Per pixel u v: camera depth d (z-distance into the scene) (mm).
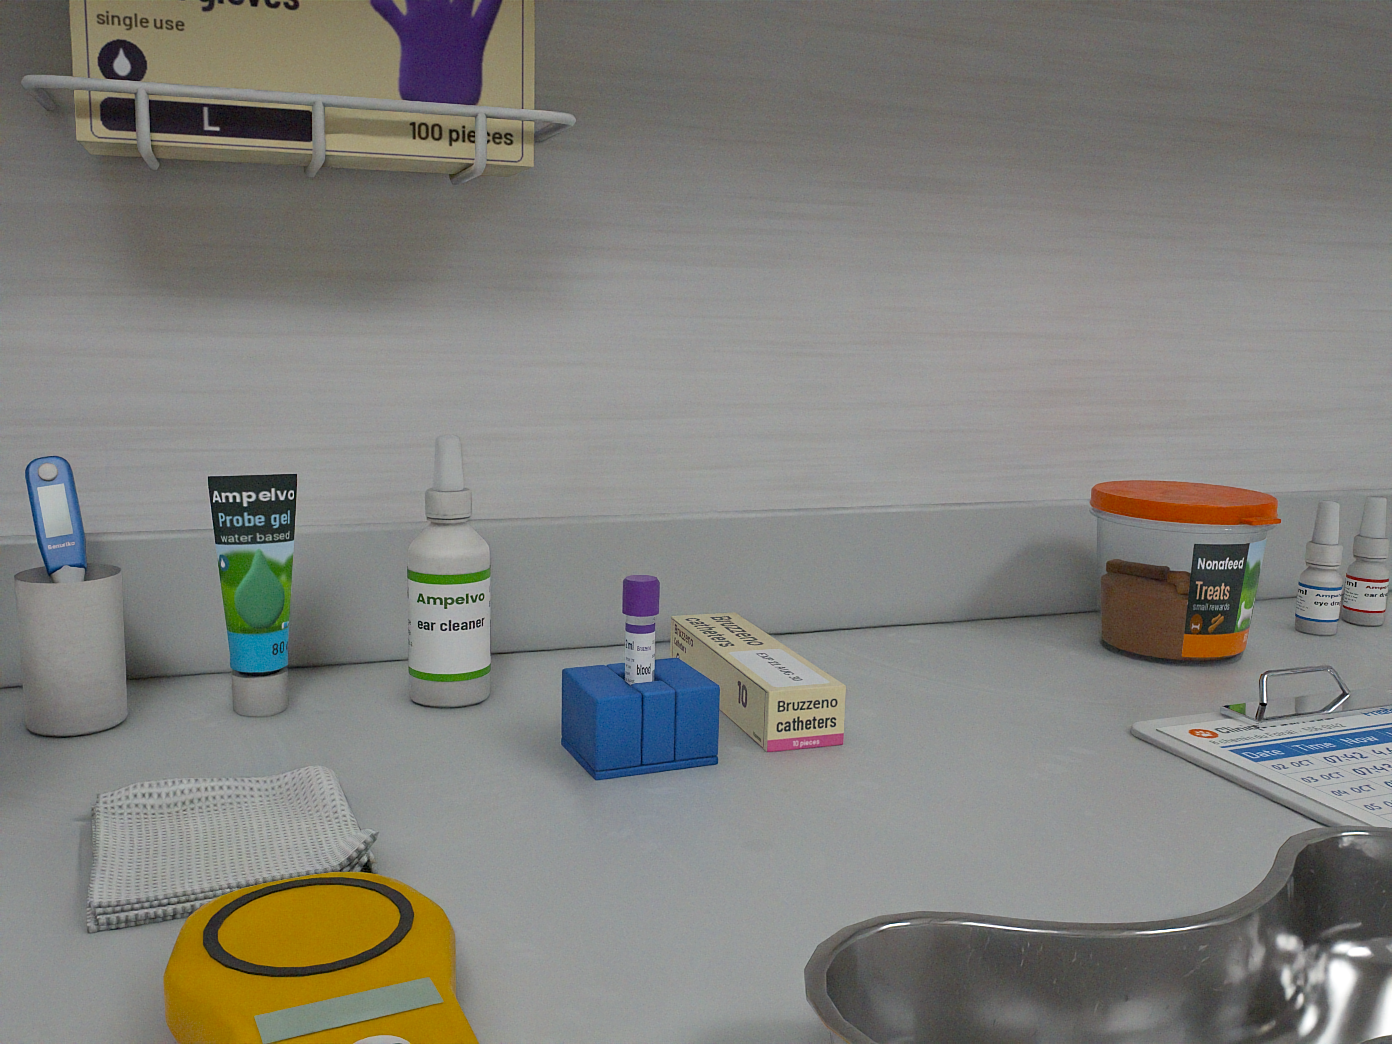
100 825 480
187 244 675
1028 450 874
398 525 724
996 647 797
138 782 503
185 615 691
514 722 634
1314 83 903
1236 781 572
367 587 722
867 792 554
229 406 696
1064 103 838
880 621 838
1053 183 845
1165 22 854
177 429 689
